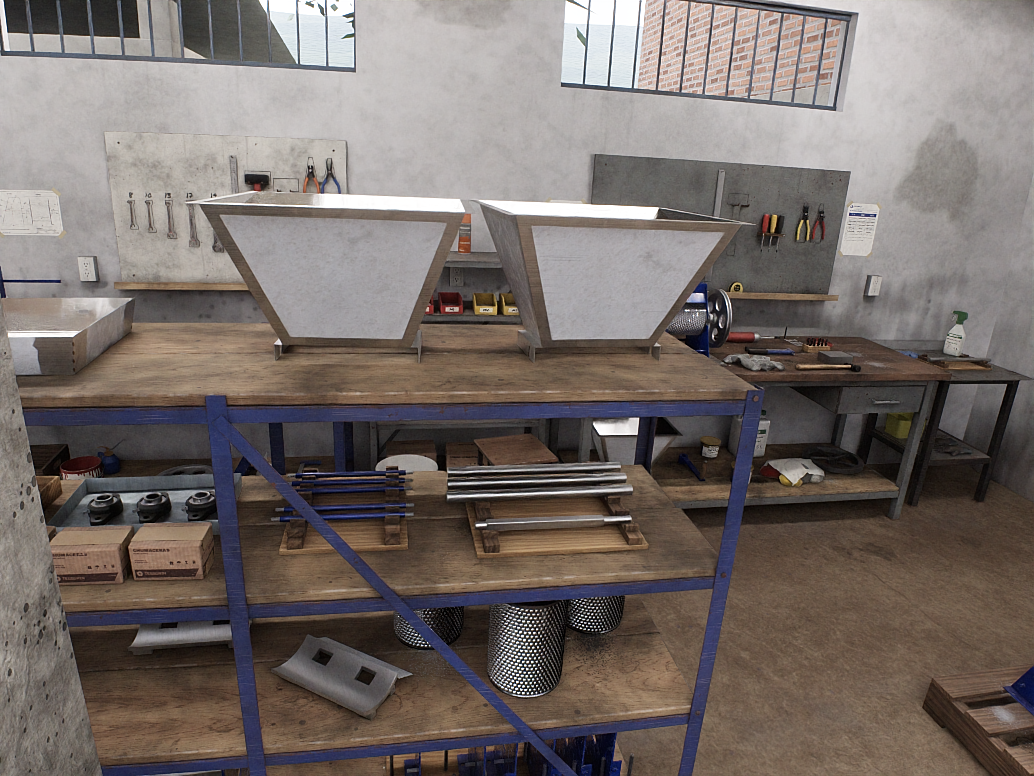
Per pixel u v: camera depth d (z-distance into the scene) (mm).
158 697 1394
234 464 3495
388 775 1817
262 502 1495
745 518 3634
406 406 1114
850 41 3519
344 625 1655
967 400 4393
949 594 3025
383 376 1182
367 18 3068
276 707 1392
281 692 1432
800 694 2395
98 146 3042
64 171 3049
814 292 3897
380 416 1112
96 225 3149
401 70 3166
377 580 1205
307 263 1120
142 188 3107
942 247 3984
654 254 1205
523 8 3169
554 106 3341
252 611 1189
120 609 1147
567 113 3362
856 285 3965
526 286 1233
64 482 1528
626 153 3478
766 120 3548
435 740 1362
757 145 3584
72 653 845
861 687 2438
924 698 2391
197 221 3198
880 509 3804
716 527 3527
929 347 4201
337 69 3170
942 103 3686
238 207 1043
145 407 1043
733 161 3590
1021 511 3851
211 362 1209
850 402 3380
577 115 3374
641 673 1547
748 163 3608
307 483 1500
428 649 1586
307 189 3239
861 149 3692
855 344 3865
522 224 1113
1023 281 4020
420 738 1354
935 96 3665
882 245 3909
